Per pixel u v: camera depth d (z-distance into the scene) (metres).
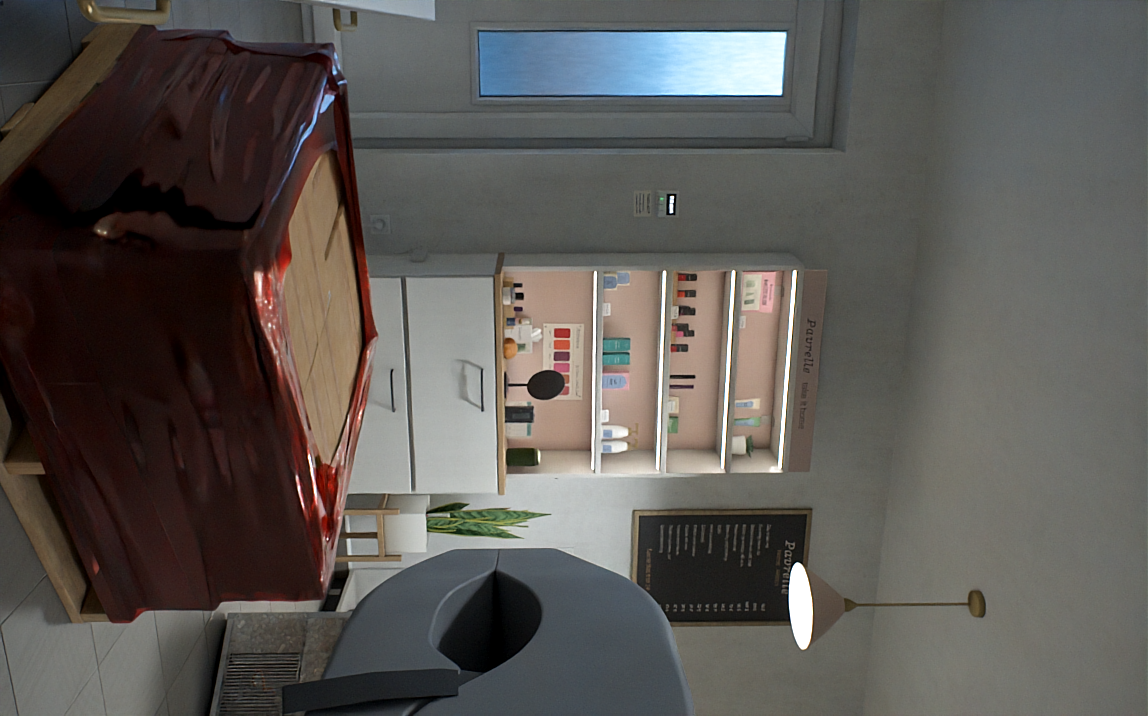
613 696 0.160
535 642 0.177
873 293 4.109
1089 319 2.780
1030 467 3.119
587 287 4.059
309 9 3.911
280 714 2.744
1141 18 2.533
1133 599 2.580
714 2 3.930
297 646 2.849
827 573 4.521
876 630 4.564
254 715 2.733
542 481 4.351
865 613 4.590
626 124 4.051
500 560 0.228
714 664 4.663
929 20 3.775
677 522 4.416
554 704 0.157
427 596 0.197
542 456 4.223
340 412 2.179
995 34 3.344
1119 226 2.634
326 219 2.103
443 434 3.830
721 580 4.513
